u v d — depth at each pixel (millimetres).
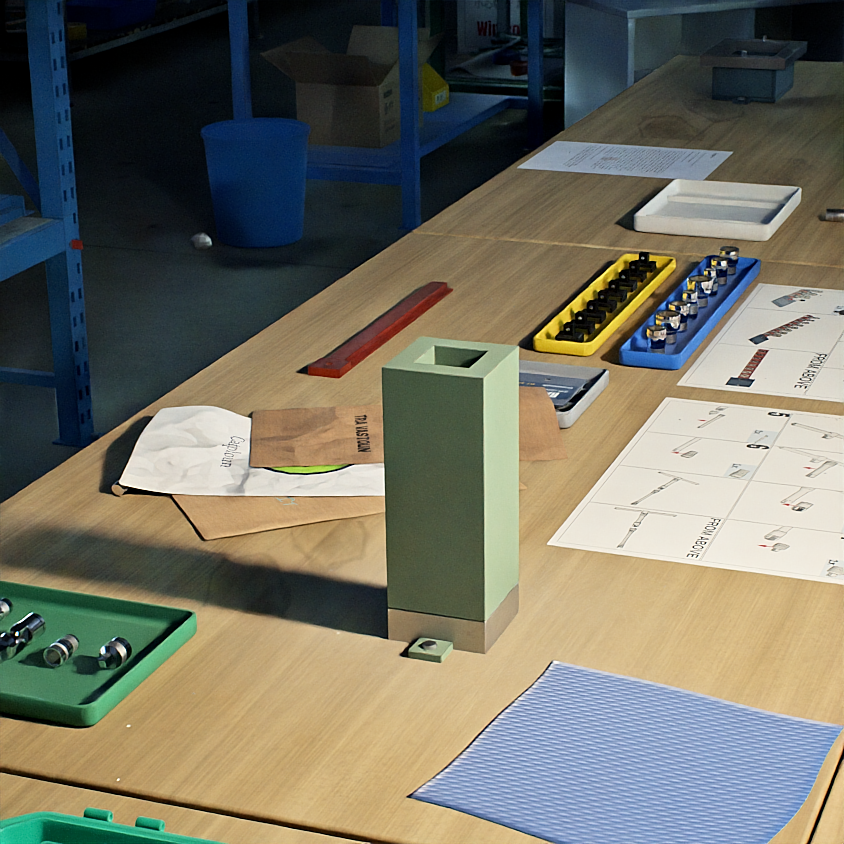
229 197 5411
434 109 6362
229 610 1433
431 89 6479
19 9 7647
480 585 1345
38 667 1347
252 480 1659
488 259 2294
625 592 1450
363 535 1555
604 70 5886
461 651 1366
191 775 1216
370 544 1539
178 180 6227
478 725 1269
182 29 8980
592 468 1680
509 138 6722
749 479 1649
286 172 5394
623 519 1575
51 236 3862
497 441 1335
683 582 1465
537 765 1219
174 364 4533
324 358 1937
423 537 1349
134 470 1655
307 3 9654
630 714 1278
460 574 1348
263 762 1230
